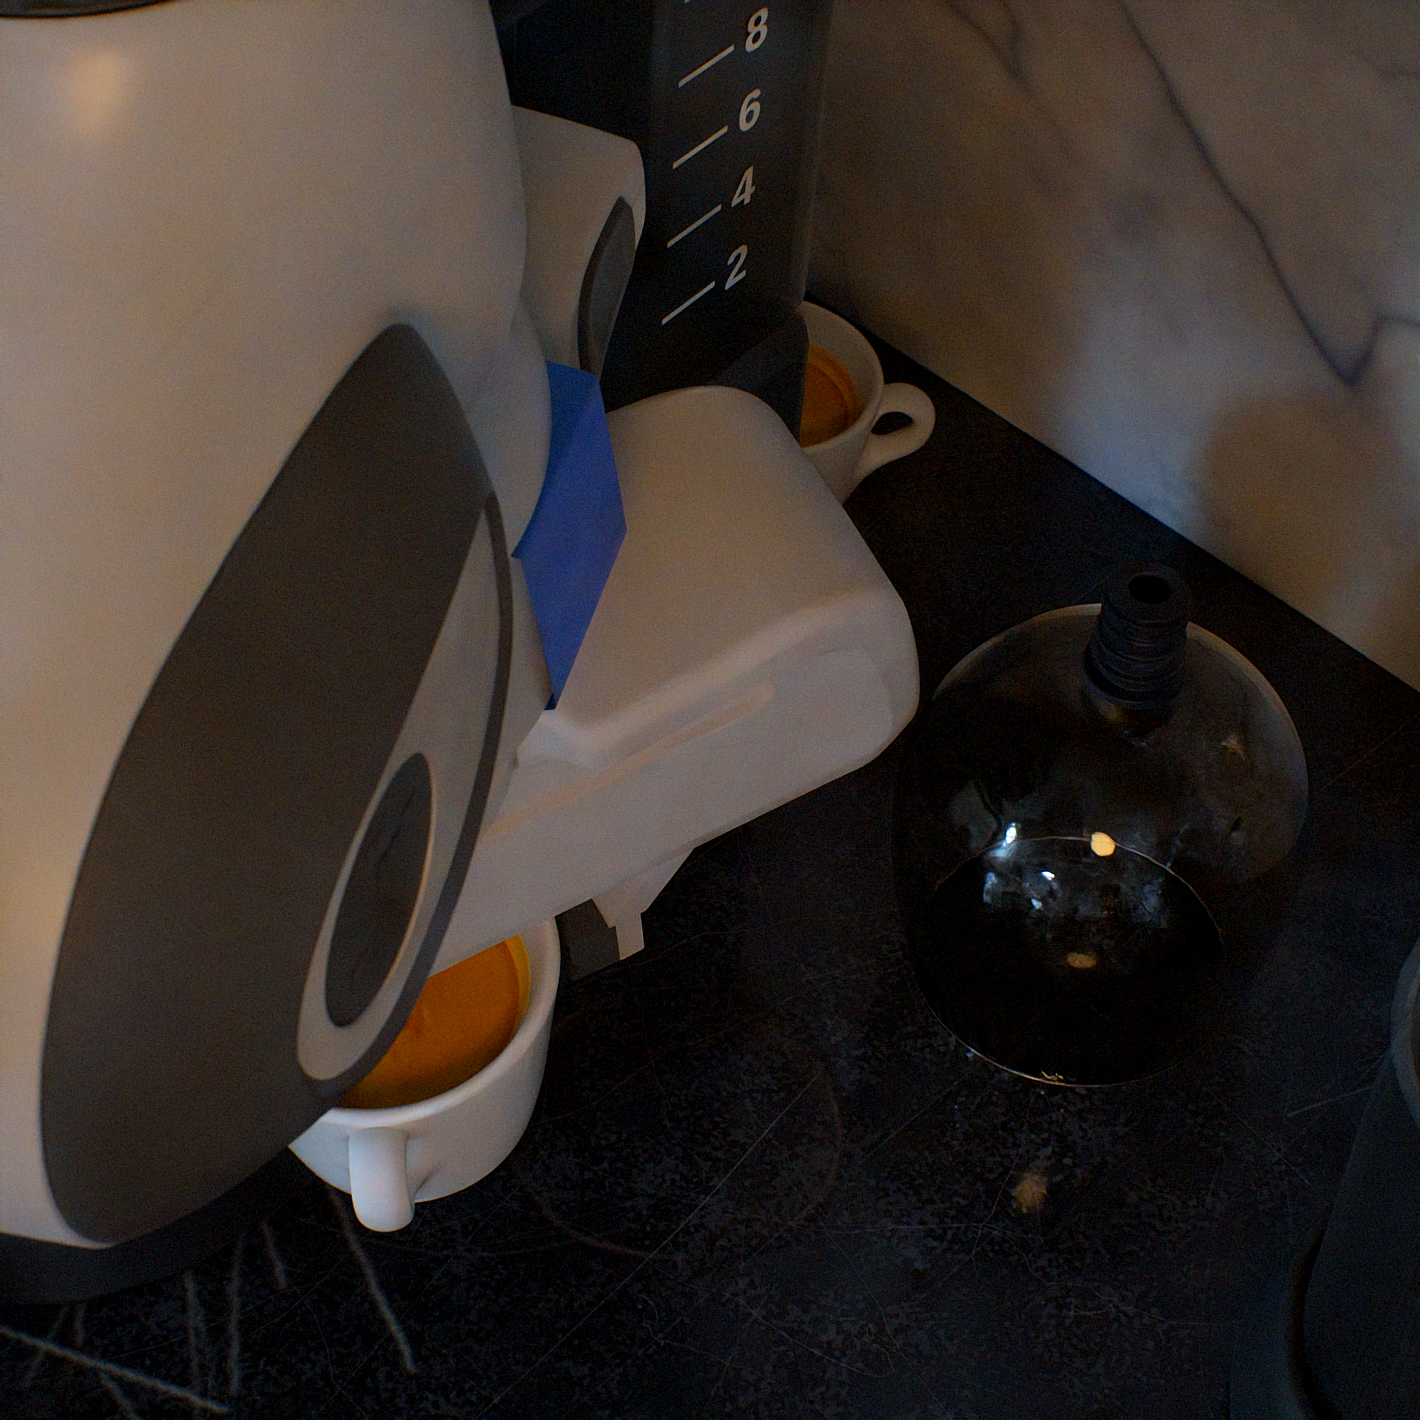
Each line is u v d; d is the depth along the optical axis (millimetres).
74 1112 398
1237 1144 906
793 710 630
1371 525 990
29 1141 400
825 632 597
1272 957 947
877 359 1014
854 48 1033
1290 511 1010
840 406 1021
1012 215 1025
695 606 594
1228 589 1034
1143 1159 902
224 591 403
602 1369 853
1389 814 982
